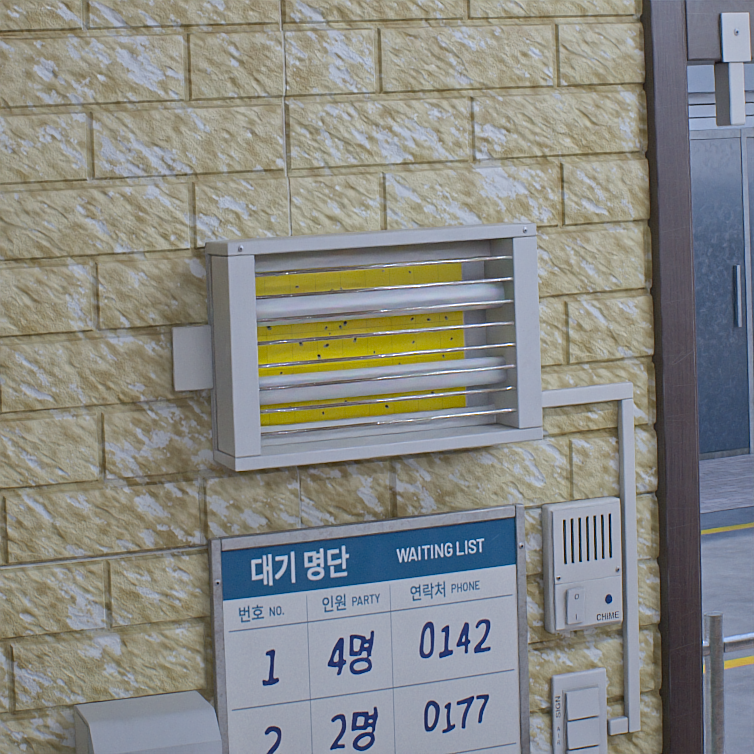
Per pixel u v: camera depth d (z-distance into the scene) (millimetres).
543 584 2191
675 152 2225
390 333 2037
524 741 2163
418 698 2127
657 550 2240
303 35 2109
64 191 2026
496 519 2156
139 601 2043
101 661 2029
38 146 2016
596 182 2216
